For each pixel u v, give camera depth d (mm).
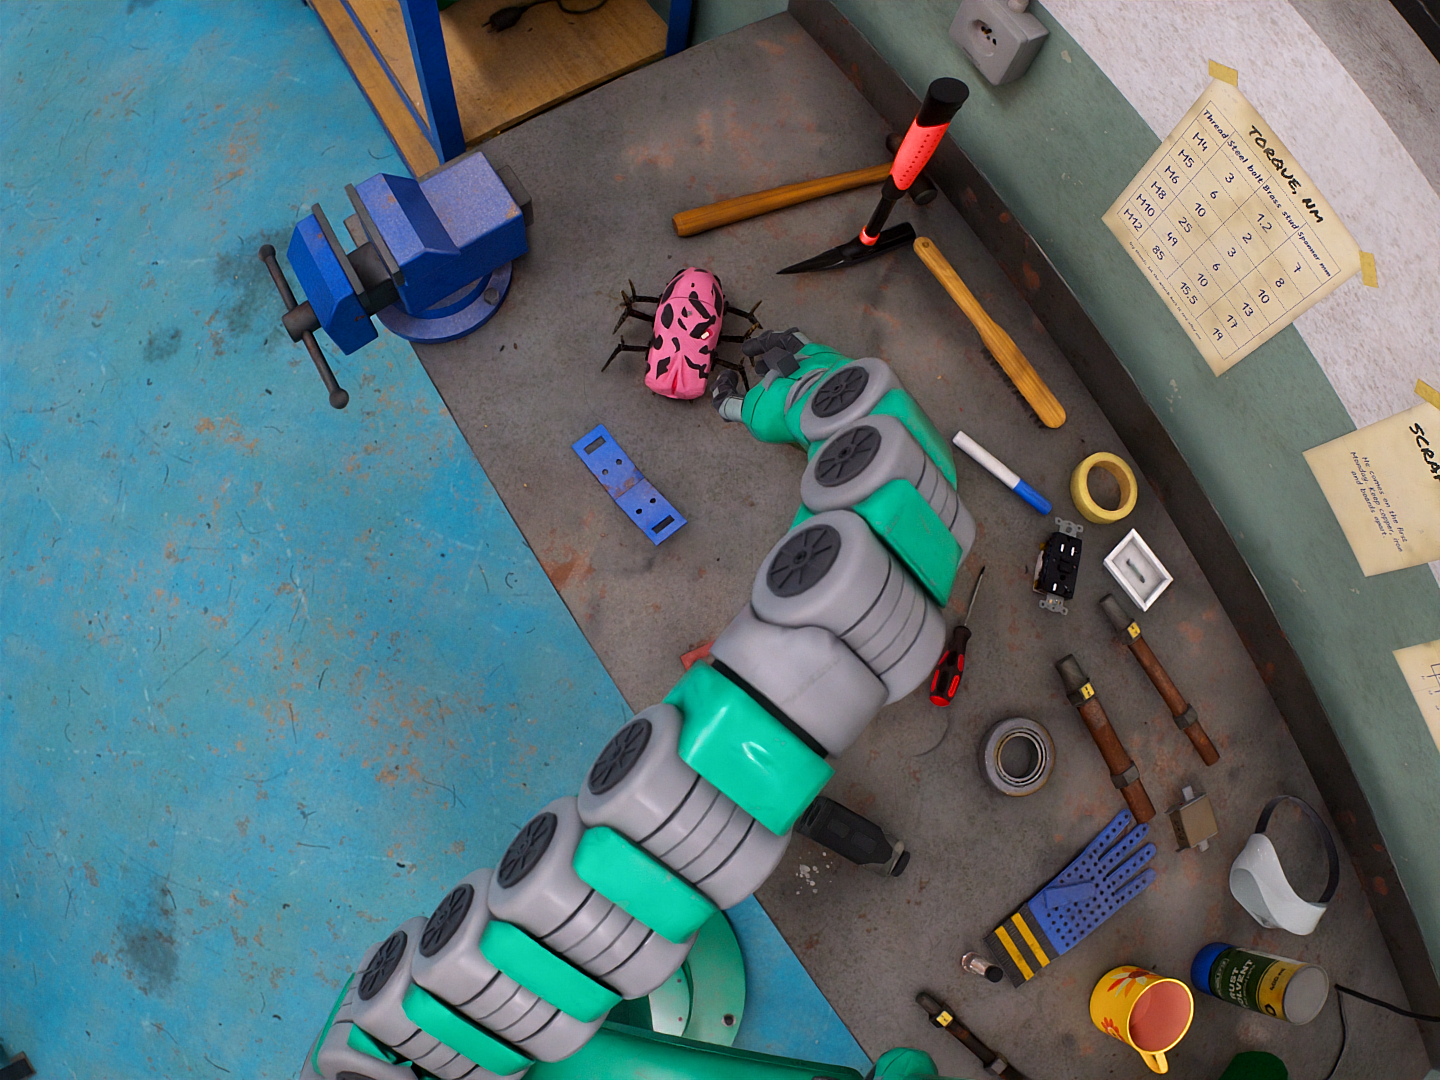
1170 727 1050
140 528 1796
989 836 1004
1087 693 1012
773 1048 1762
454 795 1786
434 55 1179
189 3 2040
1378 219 628
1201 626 1077
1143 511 1093
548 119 1100
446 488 1889
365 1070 543
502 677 1837
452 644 1837
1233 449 971
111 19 2009
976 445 1065
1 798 1645
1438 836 900
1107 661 1054
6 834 1632
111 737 1712
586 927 489
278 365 1893
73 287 1867
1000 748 1002
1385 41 589
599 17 1501
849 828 917
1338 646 955
